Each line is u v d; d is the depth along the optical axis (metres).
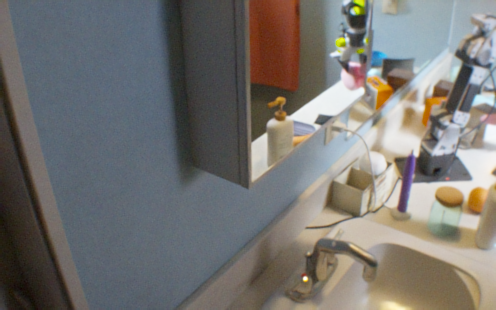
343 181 1.265
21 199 0.545
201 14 0.622
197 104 0.700
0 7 0.424
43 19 0.482
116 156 0.627
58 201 0.567
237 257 0.954
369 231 1.143
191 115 0.718
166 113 0.682
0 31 0.432
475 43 1.172
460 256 1.052
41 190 0.526
